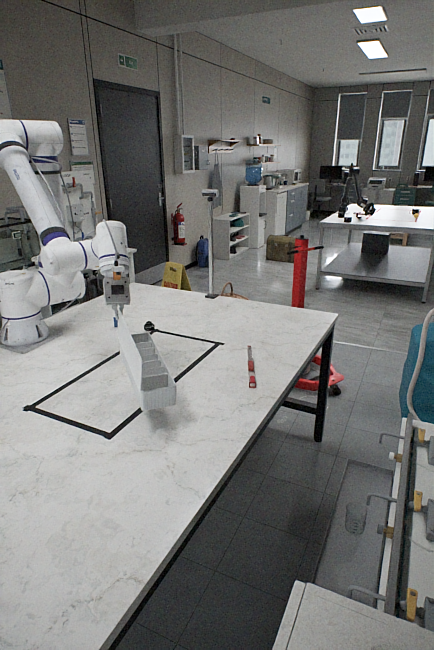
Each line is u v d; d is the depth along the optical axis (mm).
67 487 1070
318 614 667
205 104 5753
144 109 4608
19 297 1764
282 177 8366
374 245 5776
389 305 4570
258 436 1356
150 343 1492
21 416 1358
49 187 1602
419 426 1681
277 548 1799
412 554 1152
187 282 3889
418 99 9487
